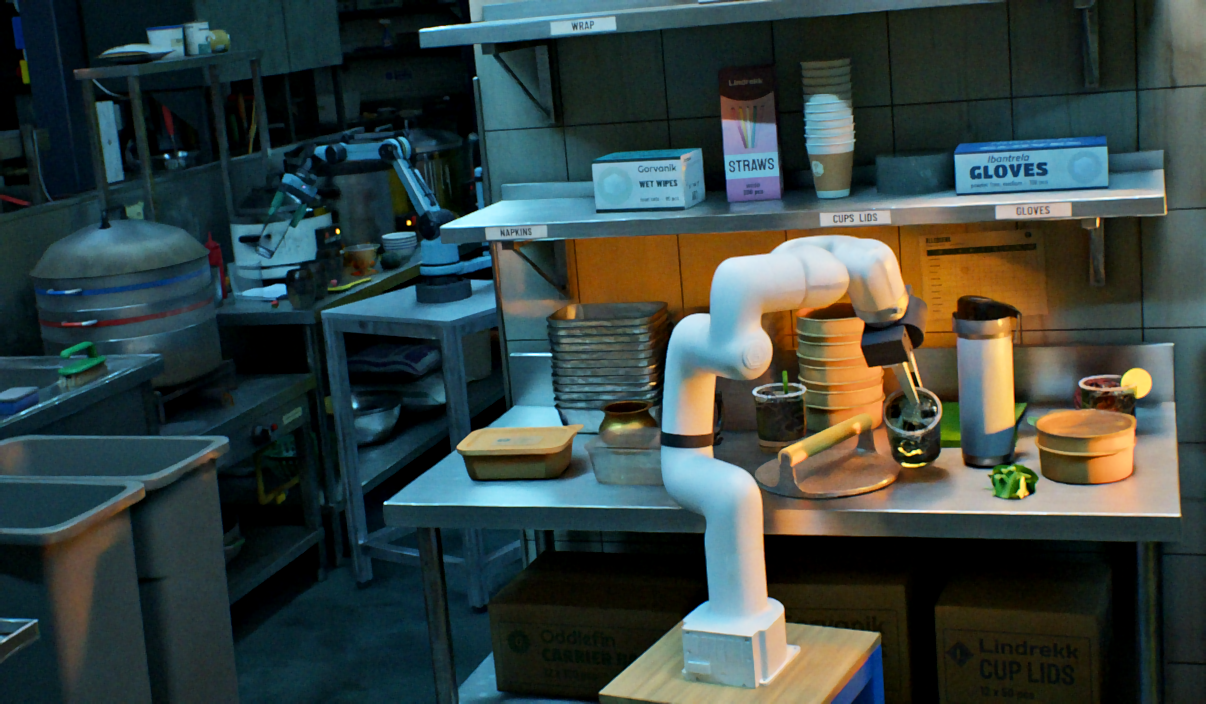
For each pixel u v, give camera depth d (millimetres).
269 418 4612
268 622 4654
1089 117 2774
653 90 2998
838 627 2630
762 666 2263
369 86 12647
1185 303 2790
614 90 3021
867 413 2782
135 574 2905
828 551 2765
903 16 2833
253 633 4581
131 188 5242
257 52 5530
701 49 2955
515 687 2806
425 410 5926
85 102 4961
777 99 2840
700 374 2336
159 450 3213
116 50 5010
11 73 13018
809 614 2638
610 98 3027
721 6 2612
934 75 2838
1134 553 2339
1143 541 2279
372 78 12625
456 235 2839
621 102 3022
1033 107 2799
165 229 4525
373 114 12043
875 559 2708
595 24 2682
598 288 3114
